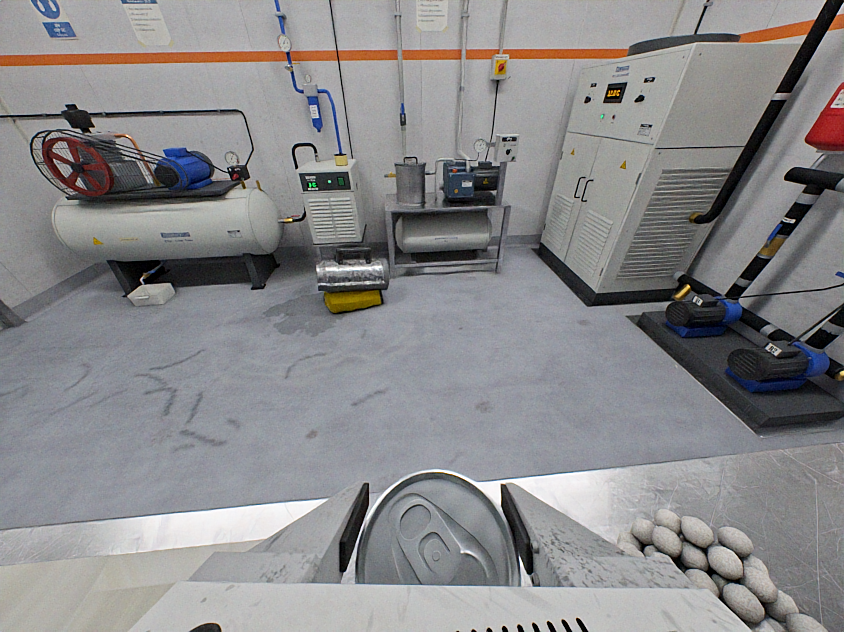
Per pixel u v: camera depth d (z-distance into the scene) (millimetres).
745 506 301
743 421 1308
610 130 1808
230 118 2131
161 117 2091
